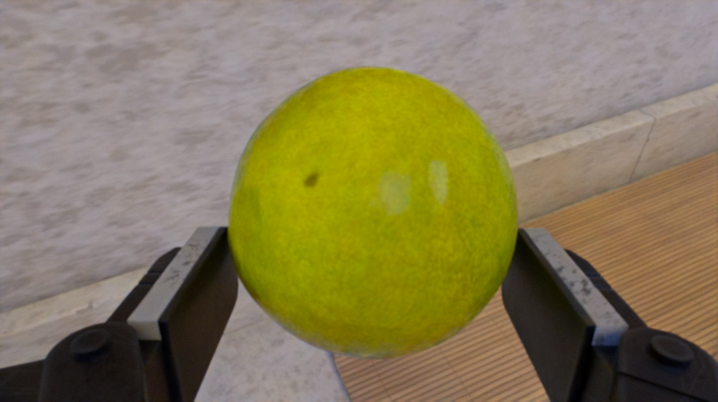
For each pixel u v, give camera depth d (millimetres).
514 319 100
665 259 302
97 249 241
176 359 74
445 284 75
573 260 94
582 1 272
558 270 83
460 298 78
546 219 342
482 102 288
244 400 252
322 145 78
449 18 243
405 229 72
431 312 77
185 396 78
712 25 333
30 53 178
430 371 252
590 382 70
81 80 190
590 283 79
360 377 253
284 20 209
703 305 272
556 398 79
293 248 77
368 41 232
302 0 207
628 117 337
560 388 77
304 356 271
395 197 73
